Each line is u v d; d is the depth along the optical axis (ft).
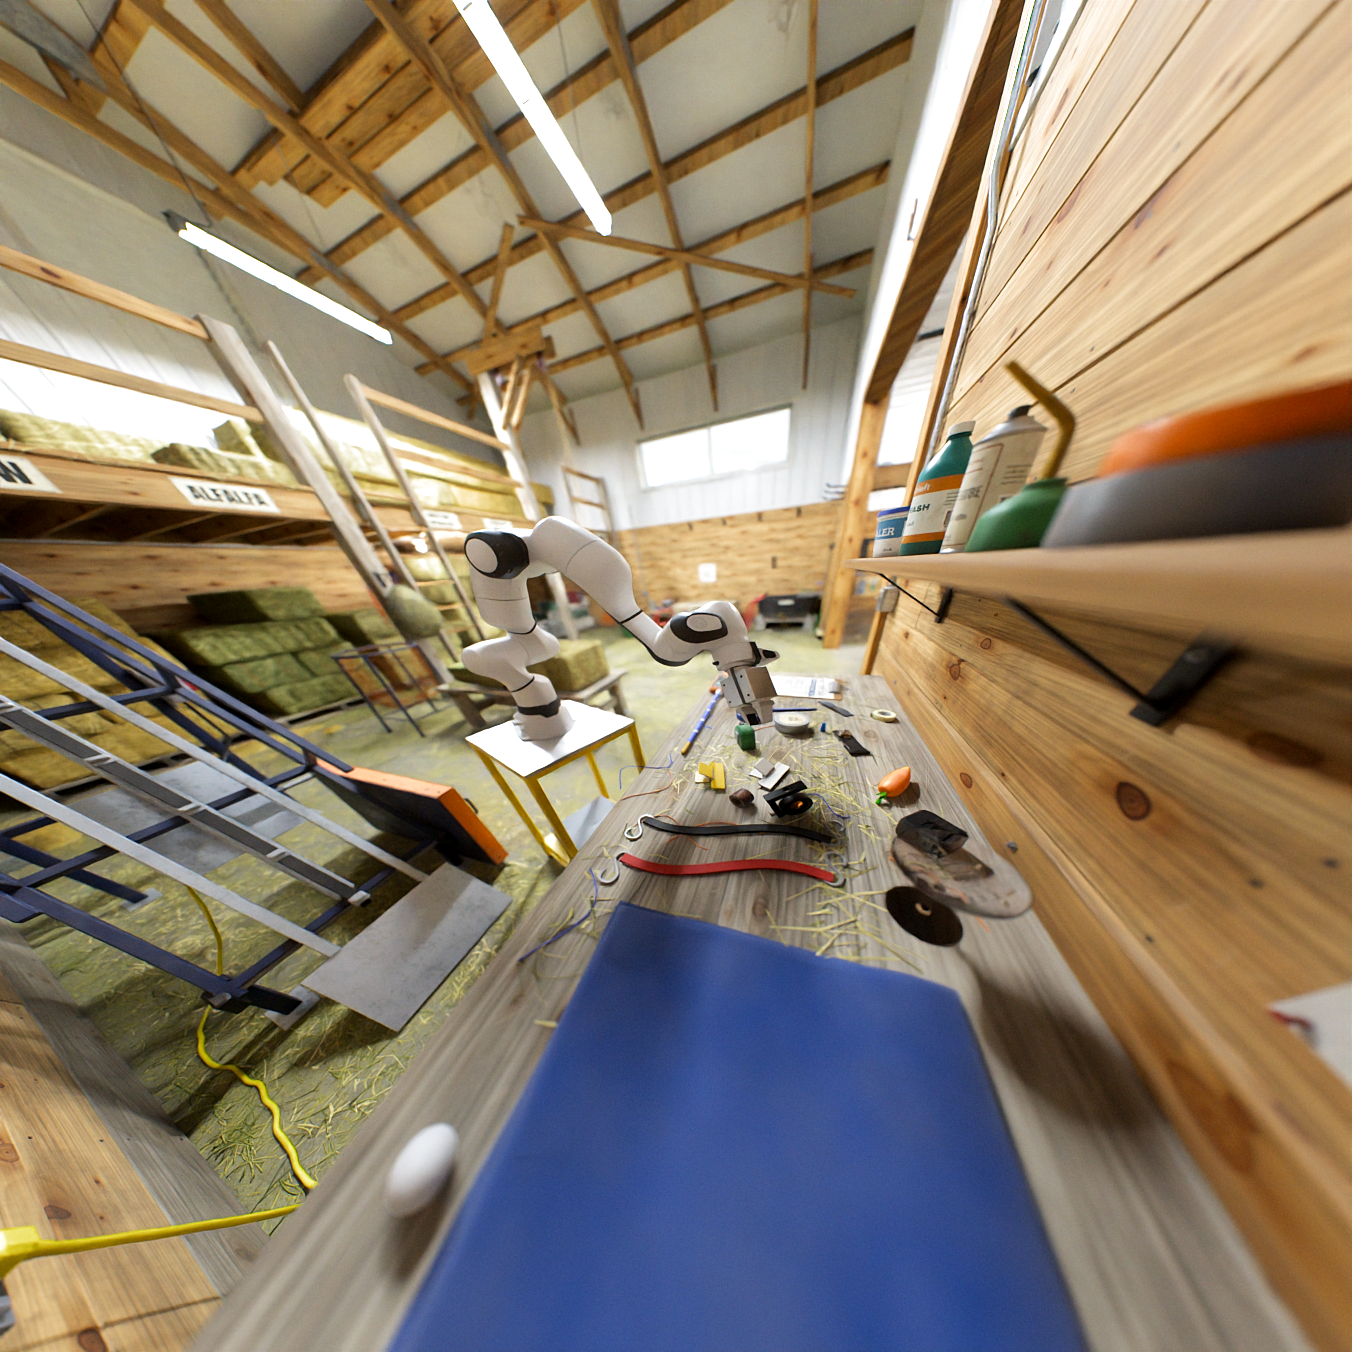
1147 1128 0.823
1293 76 0.865
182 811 3.031
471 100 7.755
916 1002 1.031
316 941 2.965
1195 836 0.897
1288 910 0.722
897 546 2.422
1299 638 0.204
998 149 2.256
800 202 9.540
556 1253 0.722
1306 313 0.794
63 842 5.658
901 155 7.296
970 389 2.634
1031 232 1.996
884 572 1.313
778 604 17.788
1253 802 0.793
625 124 8.269
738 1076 0.954
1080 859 1.228
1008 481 1.315
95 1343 1.257
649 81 7.649
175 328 6.022
